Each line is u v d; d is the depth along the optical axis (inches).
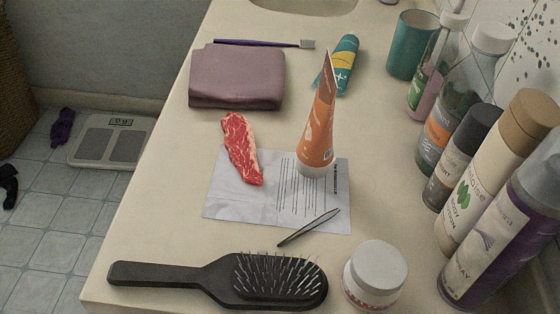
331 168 21.80
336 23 32.98
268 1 46.58
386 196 20.75
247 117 24.30
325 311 16.39
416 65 26.86
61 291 49.10
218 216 19.22
